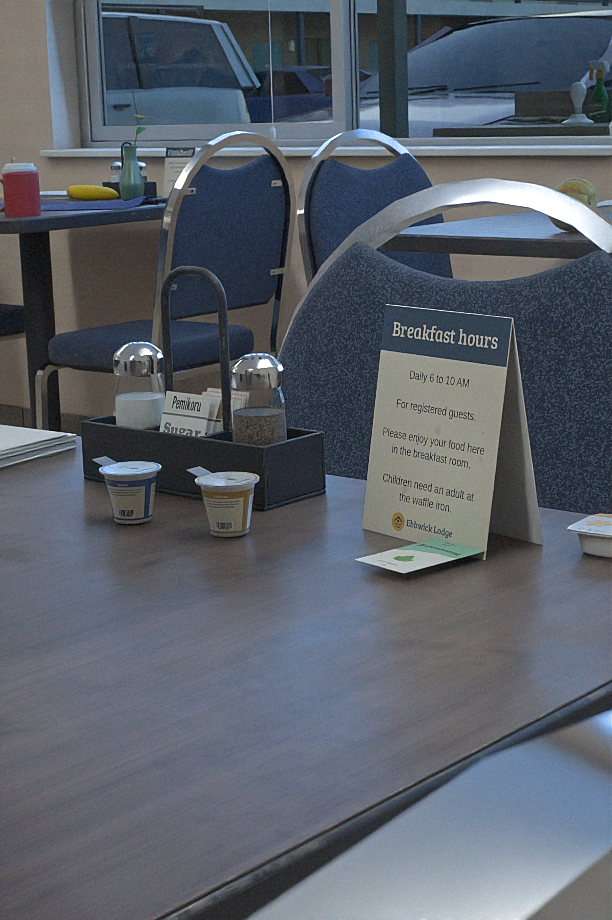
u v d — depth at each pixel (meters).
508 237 2.911
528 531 0.950
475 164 3.898
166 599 0.866
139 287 4.688
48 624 0.830
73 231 4.823
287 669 0.754
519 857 0.175
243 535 0.987
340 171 3.489
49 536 0.999
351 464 1.485
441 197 1.468
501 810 0.182
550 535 0.965
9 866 0.568
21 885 0.554
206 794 0.622
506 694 0.714
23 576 0.916
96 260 4.782
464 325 0.932
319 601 0.854
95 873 0.561
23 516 1.049
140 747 0.669
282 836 0.584
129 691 0.733
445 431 0.942
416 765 0.642
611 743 0.202
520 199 1.419
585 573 0.887
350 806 0.607
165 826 0.595
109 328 4.063
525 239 2.887
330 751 0.658
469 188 1.450
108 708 0.713
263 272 3.967
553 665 0.748
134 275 4.693
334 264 1.510
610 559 0.912
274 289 4.018
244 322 4.455
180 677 0.748
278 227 3.962
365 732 0.677
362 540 0.967
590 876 0.175
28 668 0.767
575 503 1.349
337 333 1.496
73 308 4.880
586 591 0.856
